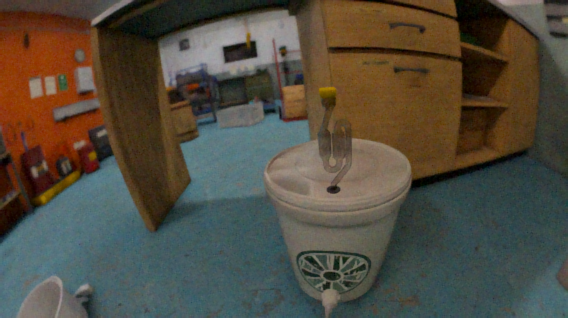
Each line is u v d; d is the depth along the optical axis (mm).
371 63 521
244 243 660
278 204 310
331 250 305
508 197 546
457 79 542
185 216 847
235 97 6036
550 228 285
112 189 1271
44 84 1306
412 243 531
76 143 1864
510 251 338
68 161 1680
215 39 5212
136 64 682
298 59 5697
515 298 208
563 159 429
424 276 412
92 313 323
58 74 1566
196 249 644
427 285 384
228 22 5025
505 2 521
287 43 5467
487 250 391
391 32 480
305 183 321
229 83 5837
